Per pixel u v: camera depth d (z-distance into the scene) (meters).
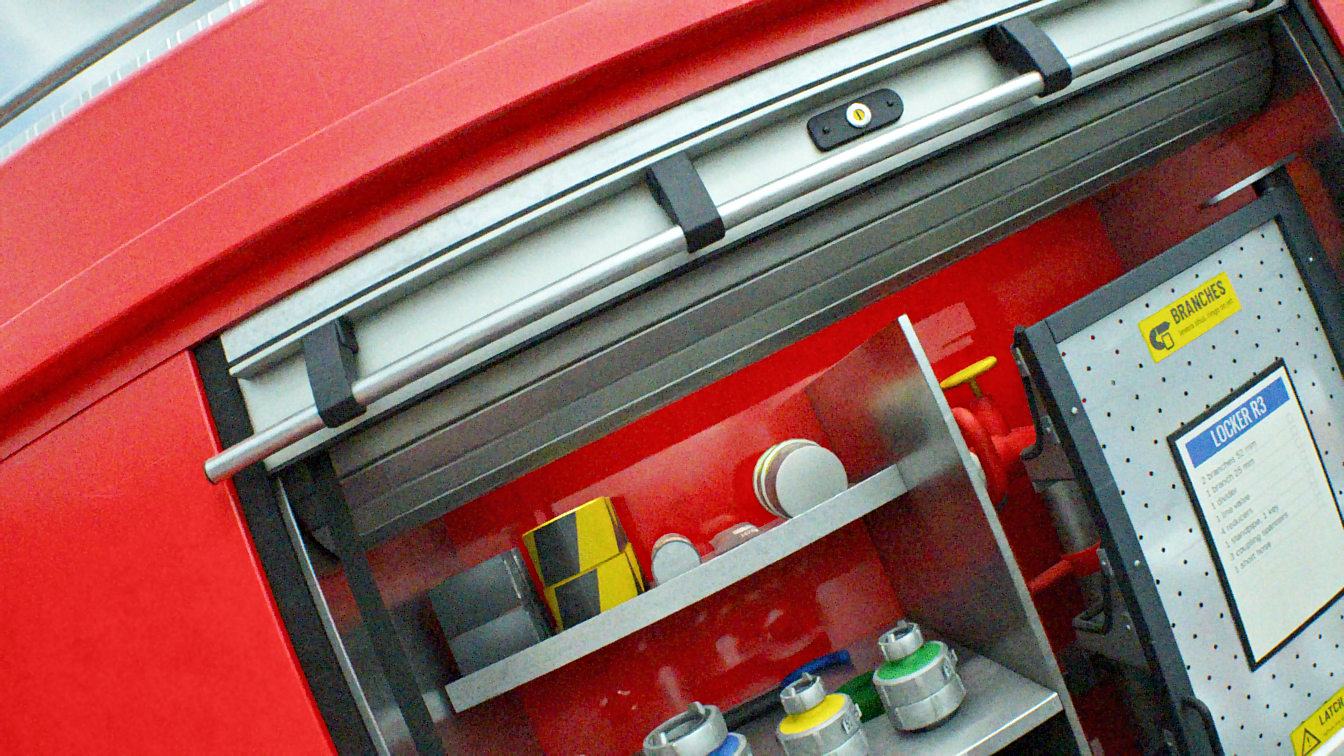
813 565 1.226
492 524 1.224
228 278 0.623
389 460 0.701
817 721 0.758
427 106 0.607
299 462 0.633
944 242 0.776
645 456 1.244
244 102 0.653
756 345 0.772
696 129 0.666
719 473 1.243
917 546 0.986
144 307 0.585
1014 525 1.240
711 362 0.766
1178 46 0.702
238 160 0.645
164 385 0.616
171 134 0.648
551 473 1.237
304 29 0.664
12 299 0.623
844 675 1.076
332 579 0.739
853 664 1.103
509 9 0.669
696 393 1.259
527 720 1.167
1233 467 0.752
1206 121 0.815
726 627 1.210
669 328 0.725
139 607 0.588
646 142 0.663
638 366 0.732
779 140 0.672
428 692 0.847
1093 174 0.797
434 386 0.639
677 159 0.627
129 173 0.642
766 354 0.804
